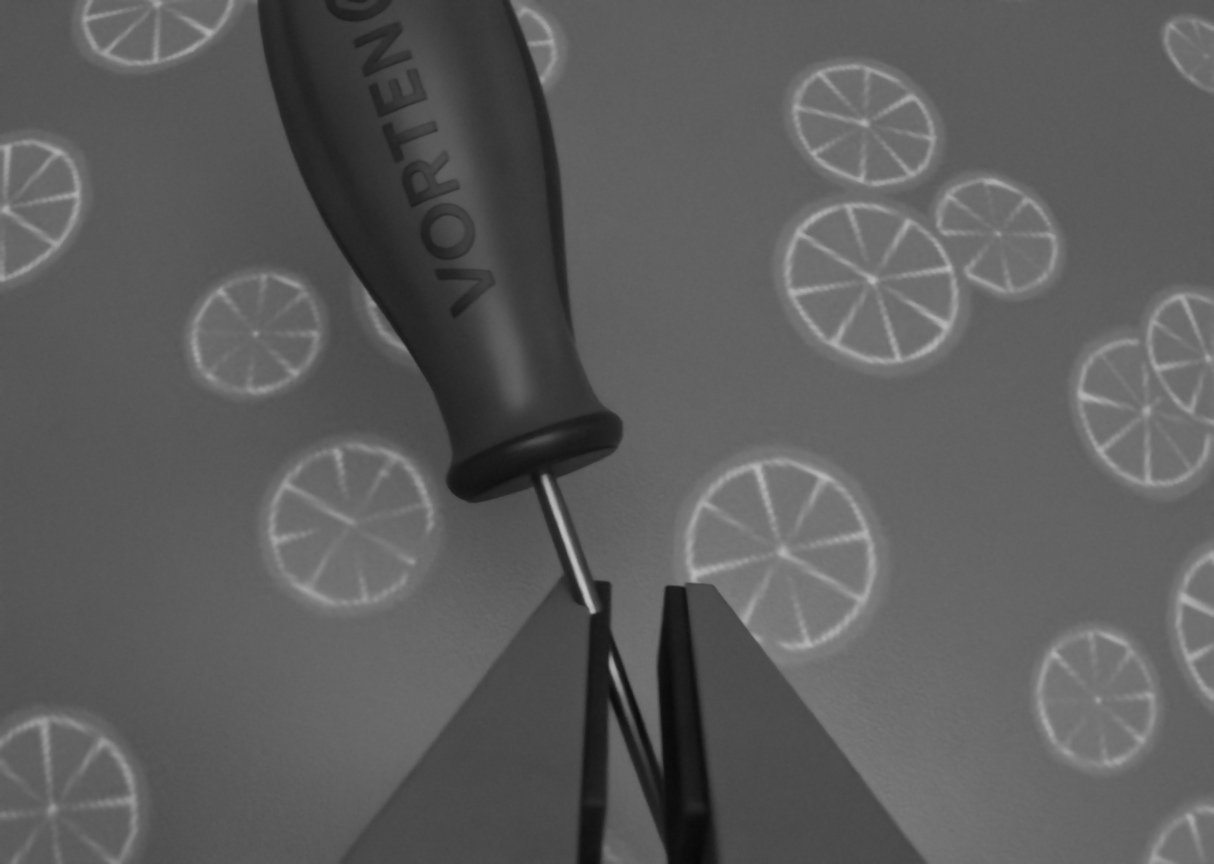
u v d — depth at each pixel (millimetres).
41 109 217
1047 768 180
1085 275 220
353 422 195
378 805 170
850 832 65
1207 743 183
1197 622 192
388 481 192
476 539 189
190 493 188
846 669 185
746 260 214
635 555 190
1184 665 189
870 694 183
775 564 191
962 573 193
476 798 67
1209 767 181
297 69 92
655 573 189
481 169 88
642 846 171
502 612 184
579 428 88
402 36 88
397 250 89
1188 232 227
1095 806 178
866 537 194
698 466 197
